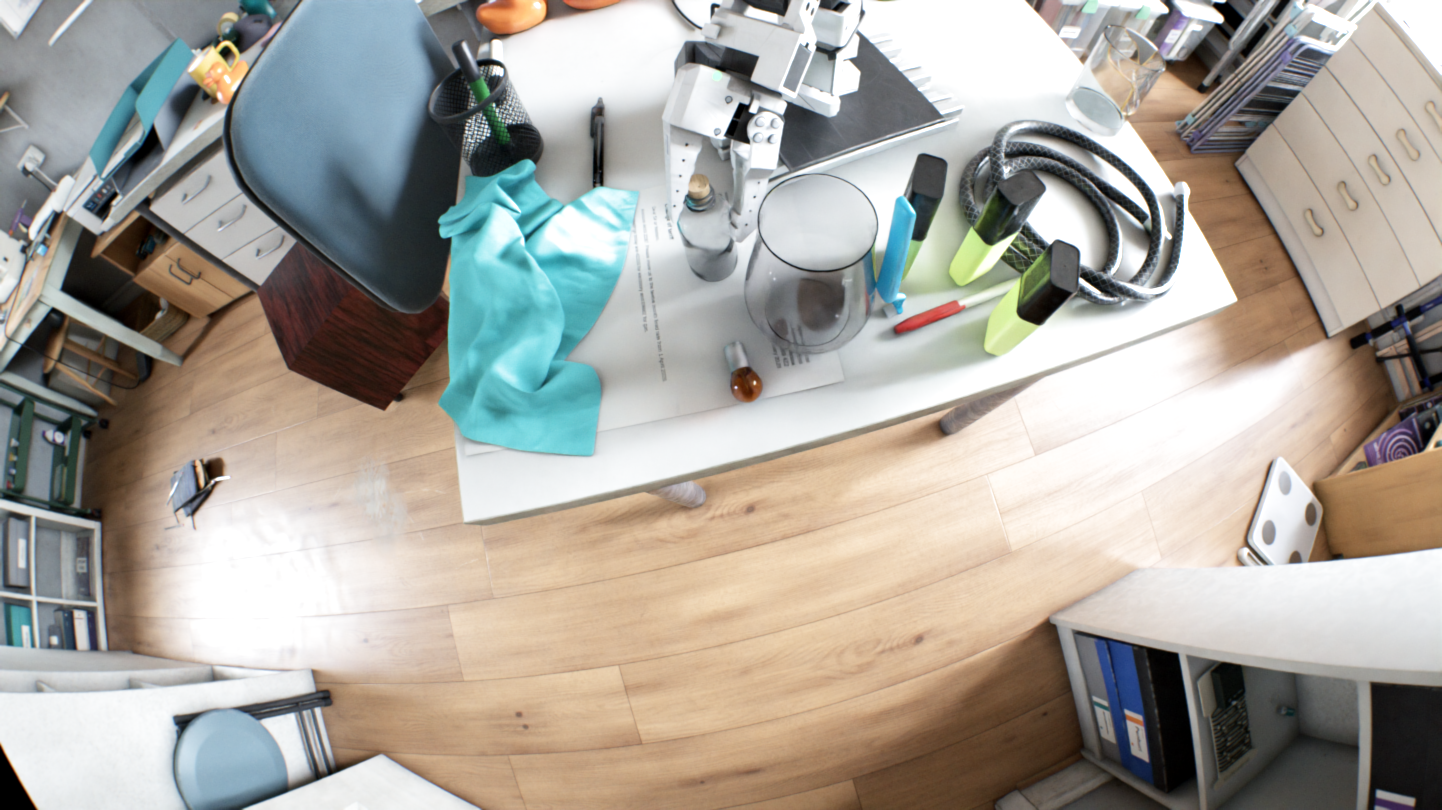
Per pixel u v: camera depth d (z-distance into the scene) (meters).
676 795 0.815
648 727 0.872
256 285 1.032
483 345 0.365
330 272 0.821
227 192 0.728
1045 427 1.089
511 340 0.364
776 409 0.360
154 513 0.955
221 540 0.953
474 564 0.986
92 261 0.964
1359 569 0.372
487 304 0.379
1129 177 0.419
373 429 1.093
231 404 1.111
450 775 0.796
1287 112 1.076
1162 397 1.107
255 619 0.882
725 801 0.812
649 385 0.366
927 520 1.024
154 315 1.202
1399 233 0.775
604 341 0.379
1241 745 0.446
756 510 1.038
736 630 0.950
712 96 0.267
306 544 0.976
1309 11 0.722
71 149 0.583
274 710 0.648
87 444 1.017
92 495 0.938
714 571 0.993
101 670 0.372
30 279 0.489
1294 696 0.466
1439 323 0.813
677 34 0.512
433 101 0.359
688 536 1.019
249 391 1.128
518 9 0.501
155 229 0.912
